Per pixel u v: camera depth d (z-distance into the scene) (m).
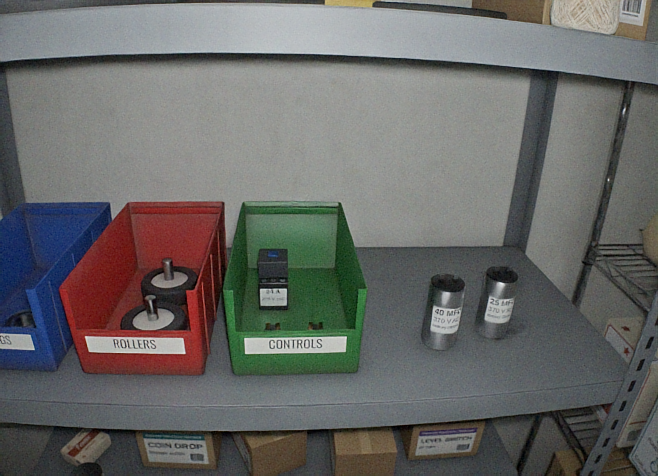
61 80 0.794
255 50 0.399
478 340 0.698
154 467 0.949
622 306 1.131
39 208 0.780
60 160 0.853
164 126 0.850
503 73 0.869
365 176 0.928
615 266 0.905
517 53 0.420
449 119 0.897
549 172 0.961
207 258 0.631
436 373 0.628
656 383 0.901
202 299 0.592
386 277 0.867
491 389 0.599
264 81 0.837
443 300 0.643
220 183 0.905
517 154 0.938
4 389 0.540
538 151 0.924
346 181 0.928
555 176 0.966
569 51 0.422
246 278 0.829
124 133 0.847
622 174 0.979
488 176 0.952
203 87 0.830
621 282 1.099
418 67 0.852
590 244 0.992
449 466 0.992
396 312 0.762
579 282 1.032
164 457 0.937
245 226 0.836
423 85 0.866
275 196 0.927
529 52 0.420
